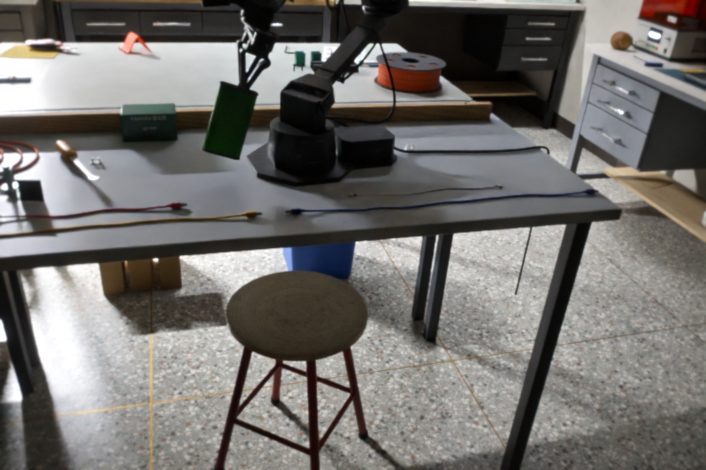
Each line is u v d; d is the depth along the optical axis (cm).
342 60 121.9
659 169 249.2
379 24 126.9
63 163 117.5
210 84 167.2
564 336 208.7
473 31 388.6
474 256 250.5
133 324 199.0
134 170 116.9
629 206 301.9
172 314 204.9
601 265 251.0
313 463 137.6
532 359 139.5
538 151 139.9
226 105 108.8
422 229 106.3
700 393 188.3
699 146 249.0
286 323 131.2
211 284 221.3
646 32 255.0
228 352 190.5
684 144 246.3
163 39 359.8
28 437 157.0
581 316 219.4
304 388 179.3
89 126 131.5
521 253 255.1
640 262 255.3
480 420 172.9
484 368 192.0
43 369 178.5
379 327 206.3
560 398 182.6
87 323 197.8
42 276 218.4
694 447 169.1
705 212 248.6
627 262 254.5
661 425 175.6
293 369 161.0
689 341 210.7
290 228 101.6
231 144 111.6
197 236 97.4
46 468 149.4
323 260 222.5
